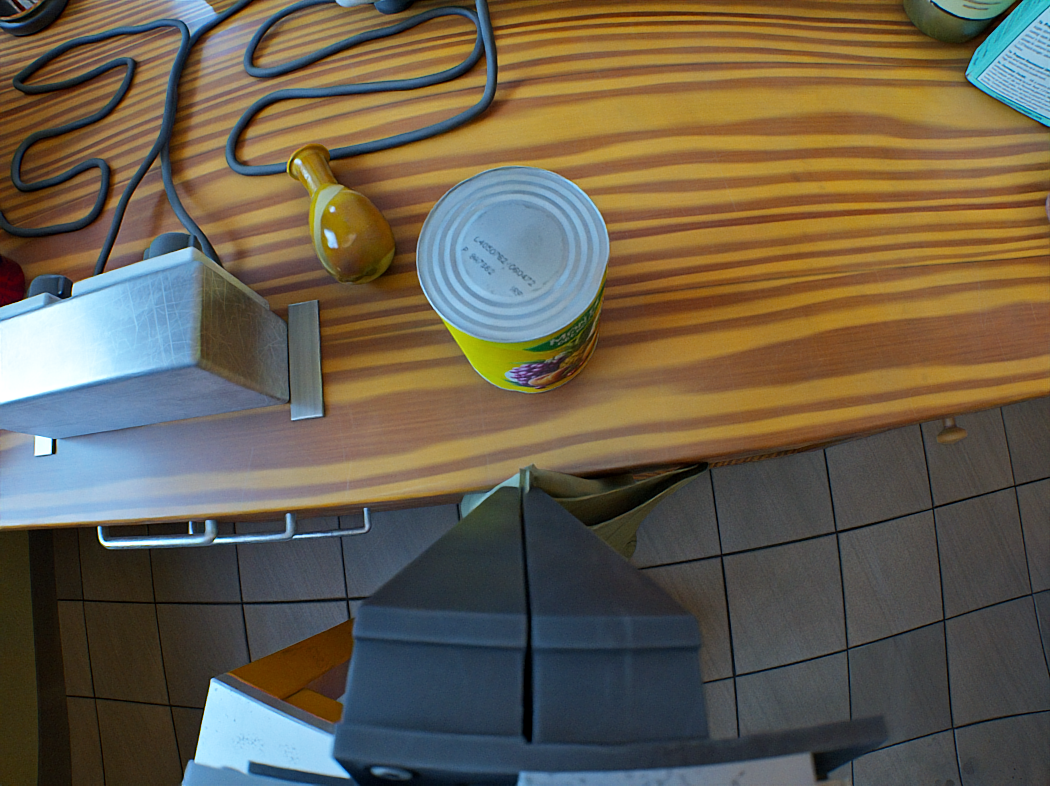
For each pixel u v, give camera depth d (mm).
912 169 334
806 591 1115
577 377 326
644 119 355
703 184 342
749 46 361
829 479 1157
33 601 1170
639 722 76
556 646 83
